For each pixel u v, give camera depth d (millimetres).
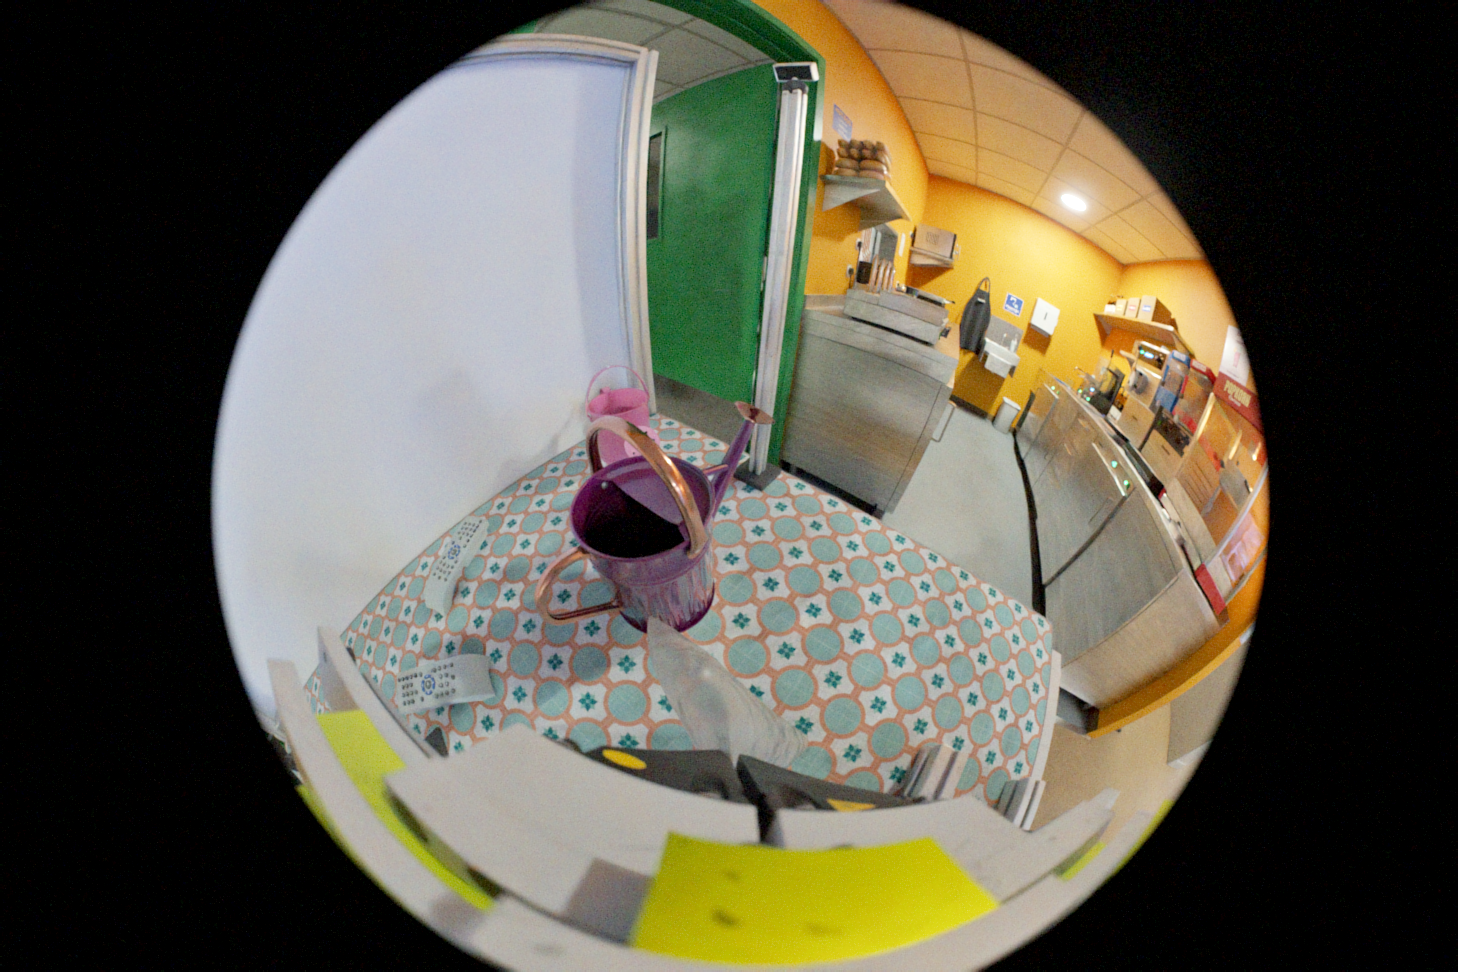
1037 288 1521
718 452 541
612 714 237
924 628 317
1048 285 1405
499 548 359
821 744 228
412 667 202
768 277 283
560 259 320
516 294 300
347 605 187
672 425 600
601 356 493
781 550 397
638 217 339
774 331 324
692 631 312
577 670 264
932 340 856
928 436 1060
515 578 330
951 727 224
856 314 977
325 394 104
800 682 276
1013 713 217
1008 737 196
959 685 259
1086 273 965
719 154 656
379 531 244
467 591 302
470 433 349
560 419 489
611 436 459
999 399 2521
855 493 1451
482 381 329
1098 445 868
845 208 890
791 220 232
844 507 461
